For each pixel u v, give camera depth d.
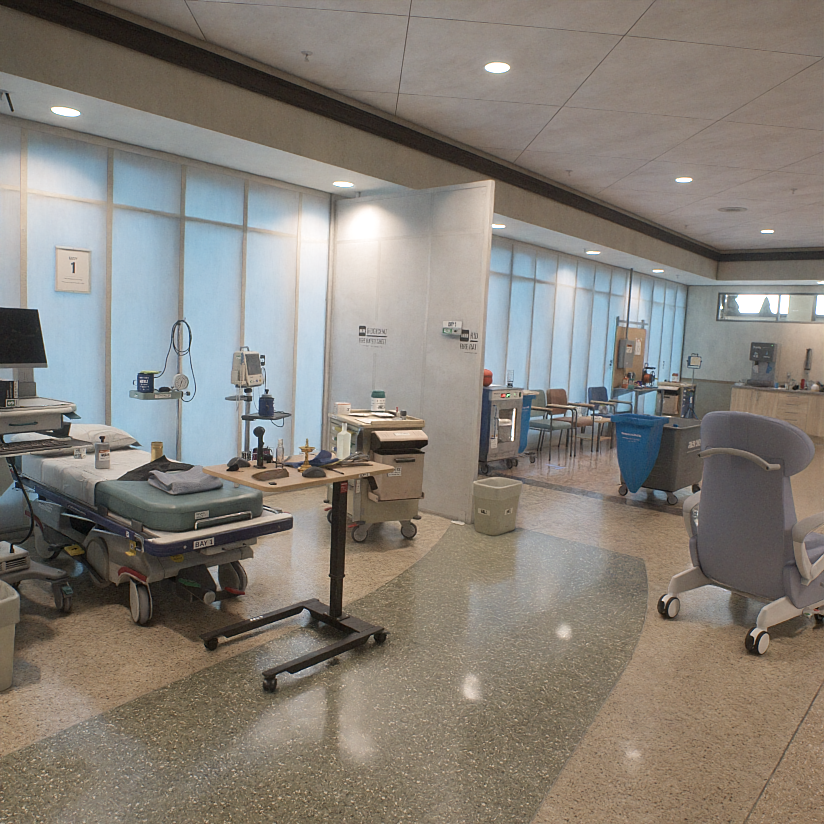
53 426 3.359
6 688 2.725
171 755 2.371
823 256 11.215
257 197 5.806
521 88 4.968
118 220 4.928
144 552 3.374
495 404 7.645
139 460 4.204
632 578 4.464
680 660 3.304
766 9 3.573
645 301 12.124
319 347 6.516
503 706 2.817
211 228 5.509
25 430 3.243
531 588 4.201
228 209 5.607
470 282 5.483
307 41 4.327
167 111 4.257
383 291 6.110
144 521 3.248
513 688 2.969
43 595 3.692
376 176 5.688
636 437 6.298
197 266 5.453
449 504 5.734
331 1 3.776
